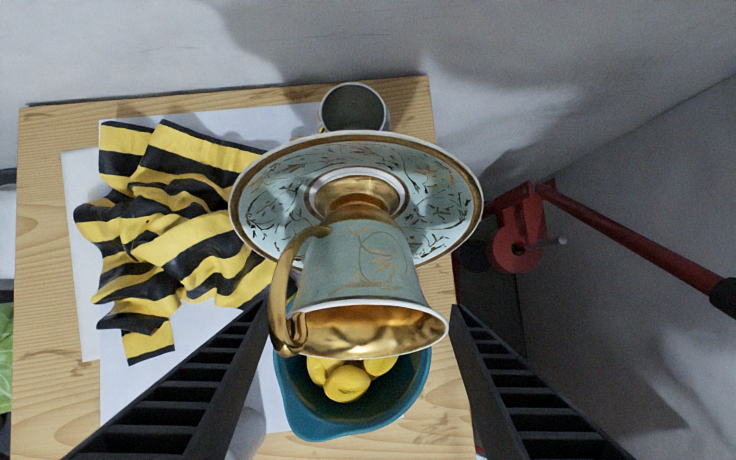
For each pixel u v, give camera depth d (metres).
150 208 0.355
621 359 0.885
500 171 1.025
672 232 0.708
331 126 0.417
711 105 0.610
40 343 0.408
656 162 0.731
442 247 0.239
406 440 0.404
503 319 1.427
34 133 0.438
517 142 0.794
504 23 0.396
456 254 1.248
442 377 0.414
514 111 0.629
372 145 0.167
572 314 1.076
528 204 0.718
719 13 0.416
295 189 0.206
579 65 0.499
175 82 0.445
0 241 0.571
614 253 0.874
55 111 0.442
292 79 0.464
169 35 0.363
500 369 0.124
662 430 0.781
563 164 1.019
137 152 0.417
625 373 0.876
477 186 0.187
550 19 0.397
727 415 0.633
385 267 0.166
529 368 0.125
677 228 0.696
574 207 0.569
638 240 0.448
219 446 0.108
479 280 1.444
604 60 0.492
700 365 0.675
